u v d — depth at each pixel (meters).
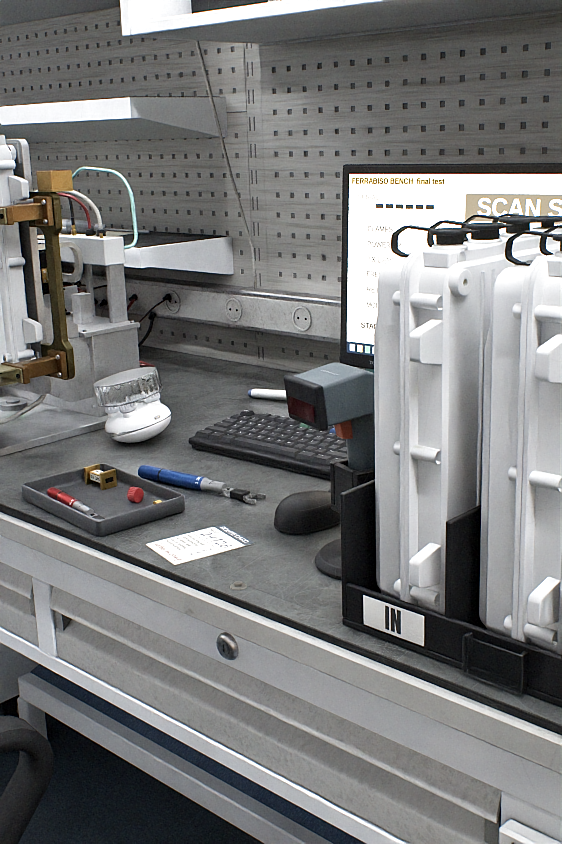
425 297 0.877
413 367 0.905
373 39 1.785
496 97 1.650
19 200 1.460
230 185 2.096
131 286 2.307
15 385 1.622
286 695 1.075
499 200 1.408
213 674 1.146
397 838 1.005
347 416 1.063
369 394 1.071
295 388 1.070
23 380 1.453
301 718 1.059
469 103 1.685
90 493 1.398
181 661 1.181
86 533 1.264
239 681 1.120
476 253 0.901
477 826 0.942
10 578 1.413
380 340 0.932
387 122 1.802
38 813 2.118
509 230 0.970
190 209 2.192
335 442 1.500
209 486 1.389
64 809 2.128
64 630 1.354
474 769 0.914
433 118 1.737
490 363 0.875
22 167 1.482
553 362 0.785
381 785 1.011
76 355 1.702
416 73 1.741
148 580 1.163
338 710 1.019
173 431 1.692
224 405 1.843
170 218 2.241
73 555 1.259
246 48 1.990
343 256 1.594
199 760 1.978
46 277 1.821
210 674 1.149
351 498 0.982
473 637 0.903
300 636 1.012
